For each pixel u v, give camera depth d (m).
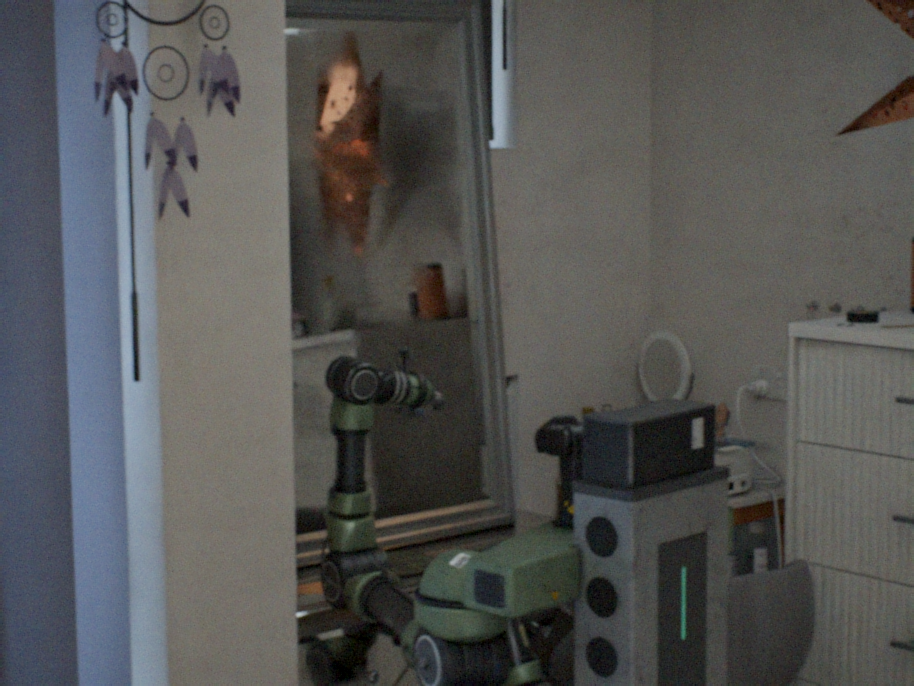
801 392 3.579
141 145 2.833
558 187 4.227
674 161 4.361
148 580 2.935
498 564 2.676
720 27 4.215
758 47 4.135
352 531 3.115
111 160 2.767
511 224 4.143
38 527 2.797
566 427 2.903
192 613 2.935
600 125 4.297
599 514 2.734
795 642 3.401
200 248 2.883
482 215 3.990
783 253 4.133
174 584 2.908
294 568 3.059
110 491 2.849
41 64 2.704
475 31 3.972
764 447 4.227
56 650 2.818
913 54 3.823
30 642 2.822
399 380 3.131
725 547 2.873
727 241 4.257
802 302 4.105
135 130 2.843
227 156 2.900
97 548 2.882
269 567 3.026
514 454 4.235
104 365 2.826
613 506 2.715
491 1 4.123
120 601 2.862
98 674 2.913
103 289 2.809
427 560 3.712
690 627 2.817
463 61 3.961
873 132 3.917
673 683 2.796
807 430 3.576
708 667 2.865
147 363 2.878
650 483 2.742
